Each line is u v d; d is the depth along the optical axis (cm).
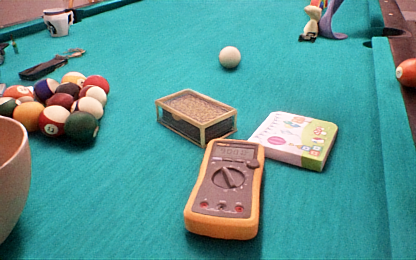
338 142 56.2
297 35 116.7
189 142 57.2
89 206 44.0
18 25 122.2
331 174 48.7
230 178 41.7
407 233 33.7
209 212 37.5
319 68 87.4
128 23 139.4
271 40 111.9
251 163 44.6
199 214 37.2
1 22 320.3
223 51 85.9
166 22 139.4
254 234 37.2
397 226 34.7
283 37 114.8
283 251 37.0
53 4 287.3
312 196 44.7
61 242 38.9
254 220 36.5
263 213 42.2
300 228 39.9
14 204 34.9
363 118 63.3
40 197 45.8
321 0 152.4
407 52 84.8
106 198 45.3
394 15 123.0
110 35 122.5
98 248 38.0
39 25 128.2
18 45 113.5
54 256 37.2
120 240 38.9
